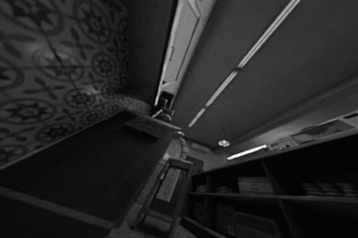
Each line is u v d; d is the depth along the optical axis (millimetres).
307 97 2017
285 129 2730
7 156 407
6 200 340
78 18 357
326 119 2249
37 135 455
